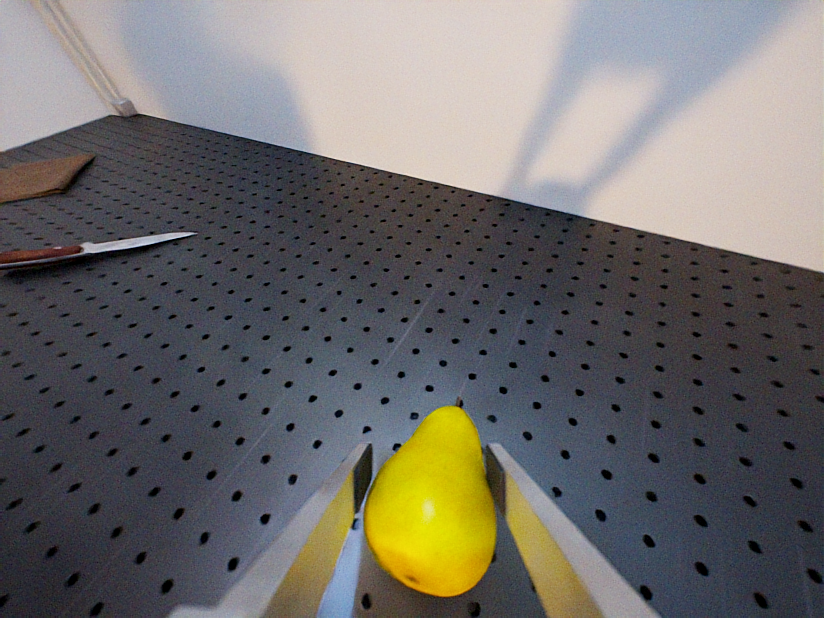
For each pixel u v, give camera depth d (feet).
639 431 0.657
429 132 1.206
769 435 0.641
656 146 0.900
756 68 0.712
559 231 1.102
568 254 1.022
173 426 0.708
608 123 0.916
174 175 1.507
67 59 1.874
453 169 1.270
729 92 0.758
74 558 0.559
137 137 1.843
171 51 1.562
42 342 0.880
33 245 1.184
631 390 0.716
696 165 0.887
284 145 1.652
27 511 0.611
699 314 0.845
